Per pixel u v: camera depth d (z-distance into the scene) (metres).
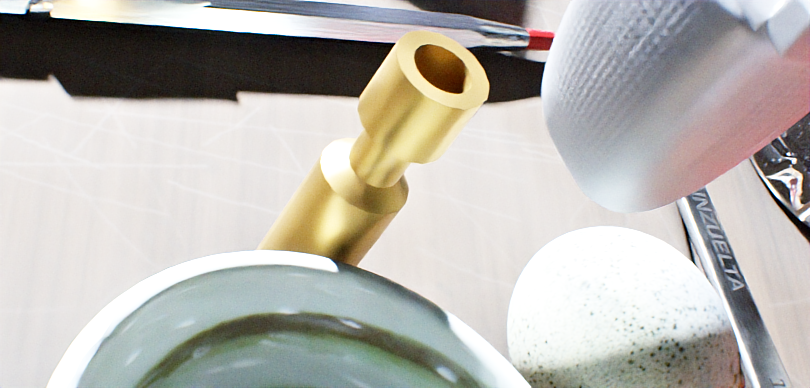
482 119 0.321
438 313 0.241
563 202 0.316
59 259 0.239
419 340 0.241
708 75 0.120
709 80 0.121
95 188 0.253
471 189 0.304
